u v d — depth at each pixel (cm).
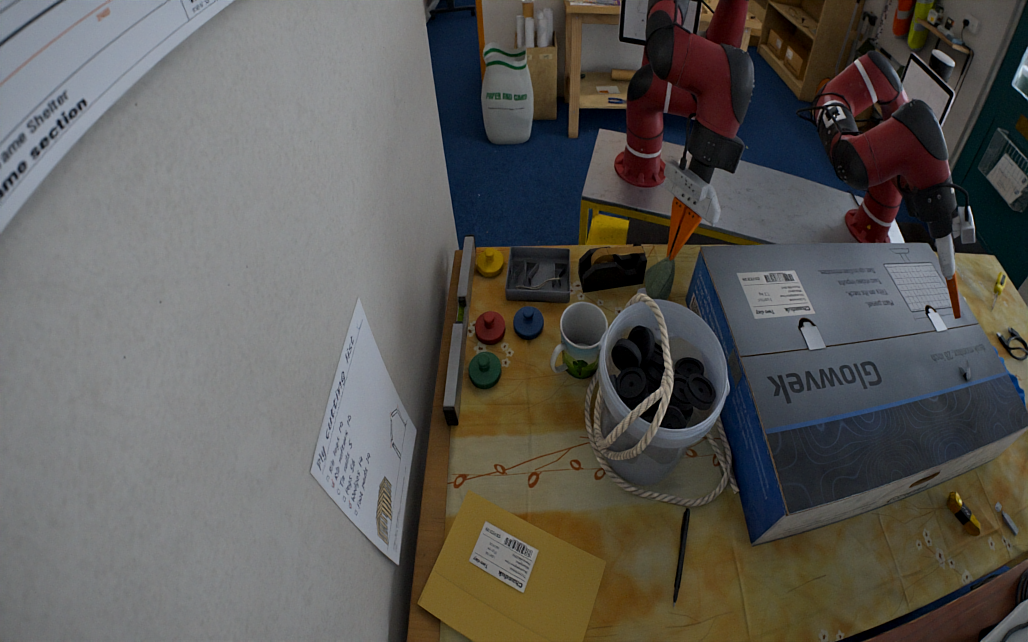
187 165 22.9
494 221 227.7
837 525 60.3
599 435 65.6
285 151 35.5
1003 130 150.1
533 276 97.1
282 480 34.1
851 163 61.7
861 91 80.6
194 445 23.4
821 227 130.9
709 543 61.8
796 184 145.8
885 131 56.5
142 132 18.7
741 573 58.3
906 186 60.6
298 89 37.0
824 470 53.4
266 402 32.5
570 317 80.4
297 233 38.2
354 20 48.9
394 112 66.8
